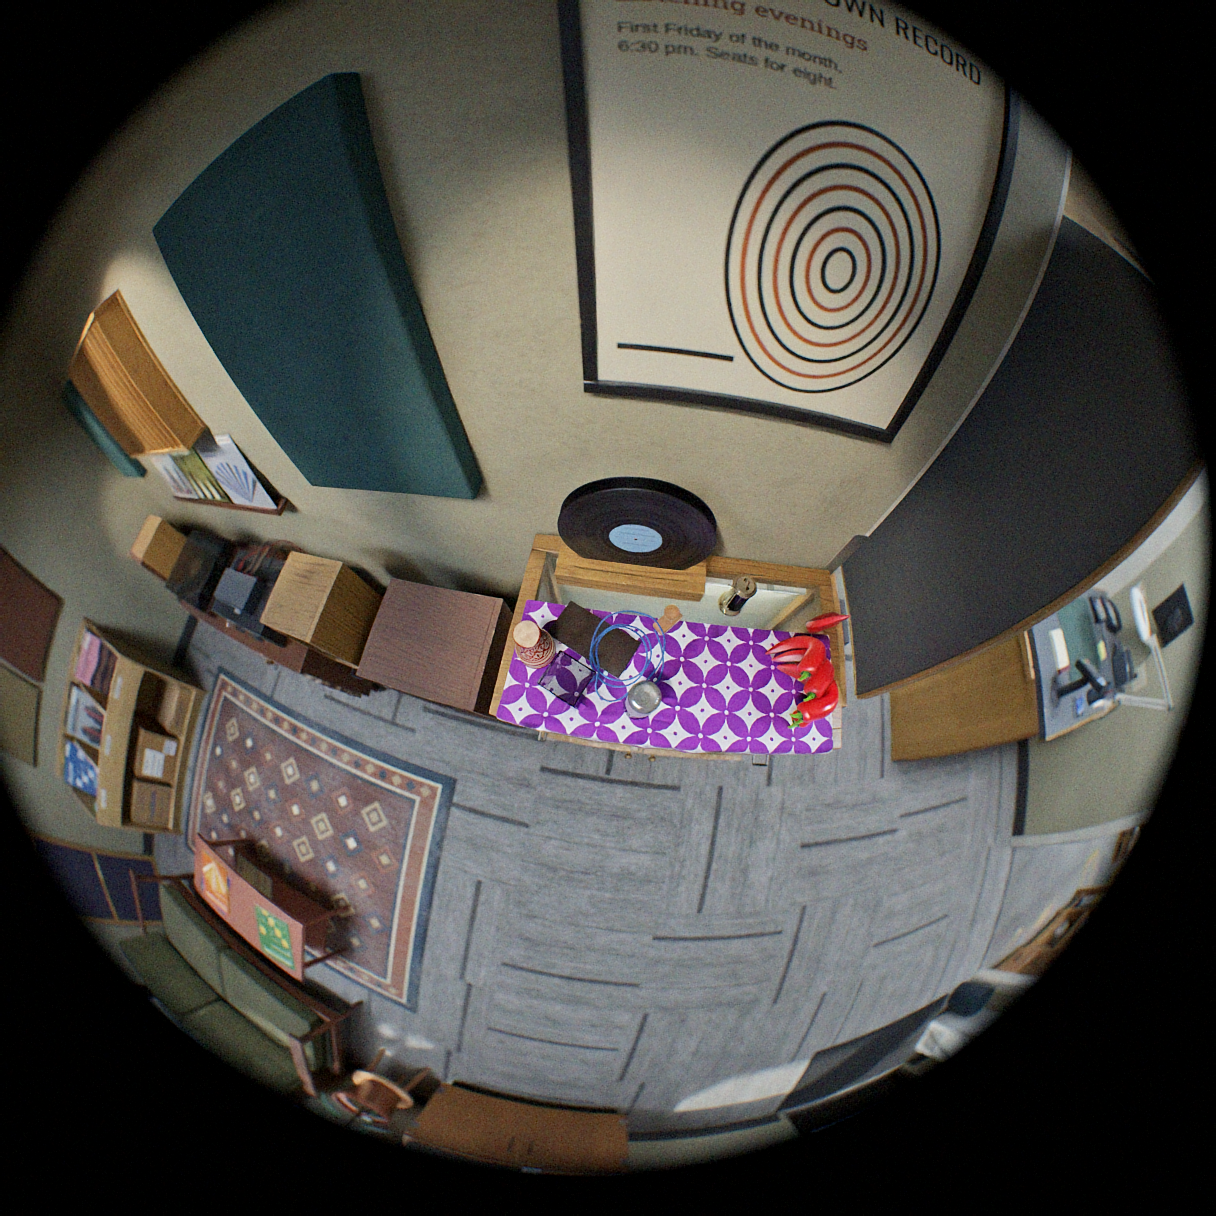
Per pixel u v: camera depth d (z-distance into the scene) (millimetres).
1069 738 614
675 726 651
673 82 155
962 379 323
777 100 142
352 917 957
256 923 583
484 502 837
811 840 1128
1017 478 279
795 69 101
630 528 662
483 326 455
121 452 838
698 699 676
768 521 712
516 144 238
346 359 456
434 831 1252
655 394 494
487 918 1040
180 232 194
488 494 807
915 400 373
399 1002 693
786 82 120
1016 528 284
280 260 298
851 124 132
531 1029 678
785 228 265
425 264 373
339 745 1439
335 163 200
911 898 797
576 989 832
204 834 1008
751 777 1330
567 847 1229
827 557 775
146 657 1215
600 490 622
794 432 512
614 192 276
